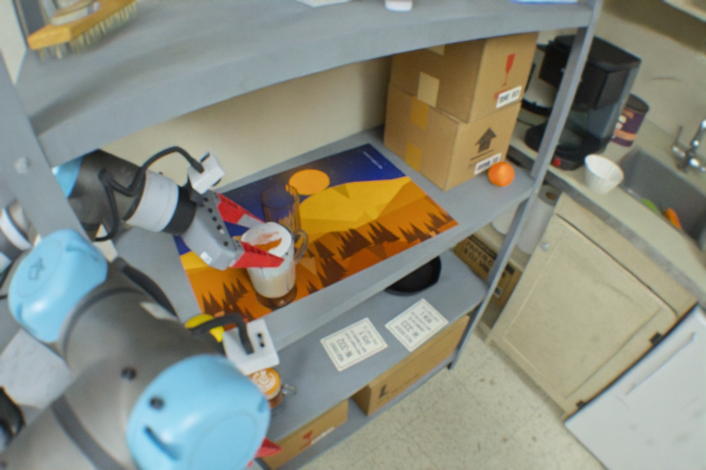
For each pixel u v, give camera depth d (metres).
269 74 0.314
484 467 1.282
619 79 0.820
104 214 0.352
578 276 1.079
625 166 1.098
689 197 1.029
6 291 0.689
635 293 0.916
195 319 0.537
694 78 0.950
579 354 1.184
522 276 1.276
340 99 0.900
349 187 0.836
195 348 0.156
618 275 0.947
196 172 0.412
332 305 0.635
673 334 0.828
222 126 0.756
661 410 0.918
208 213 0.450
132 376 0.135
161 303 0.227
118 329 0.155
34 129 0.226
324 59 0.337
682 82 0.994
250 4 0.422
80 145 0.246
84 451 0.116
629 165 1.134
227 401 0.137
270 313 0.620
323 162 0.895
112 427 0.125
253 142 0.829
